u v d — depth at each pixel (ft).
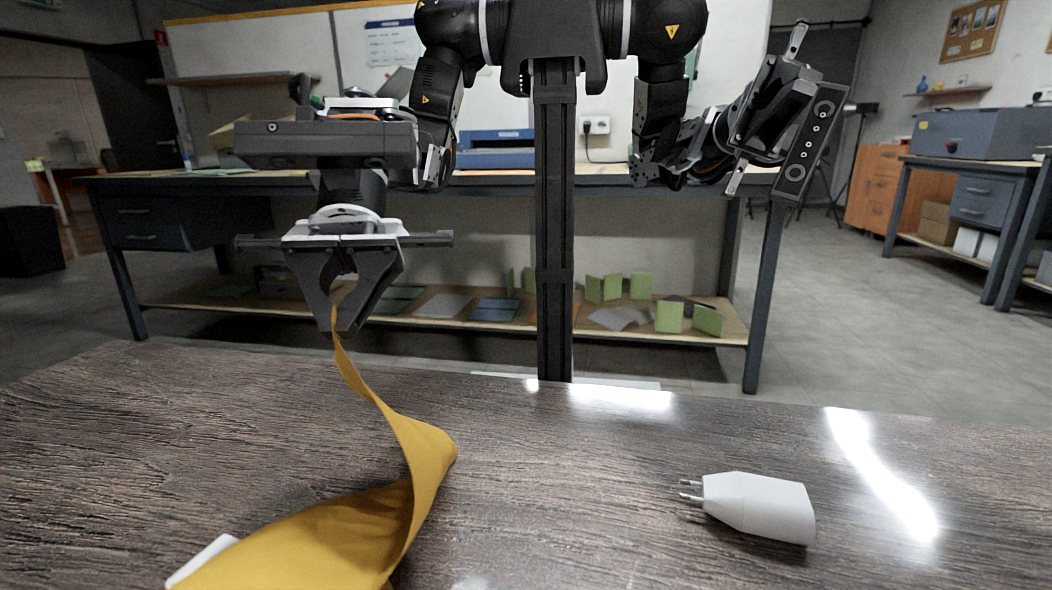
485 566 1.114
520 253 8.415
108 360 2.236
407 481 1.373
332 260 1.176
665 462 1.449
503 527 1.224
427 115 2.076
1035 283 7.882
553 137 2.230
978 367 6.480
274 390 1.928
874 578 1.060
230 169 7.296
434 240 1.239
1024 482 1.331
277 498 1.343
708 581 1.063
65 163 22.500
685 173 2.016
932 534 1.170
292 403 1.829
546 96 2.171
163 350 2.329
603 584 1.062
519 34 2.021
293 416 1.742
